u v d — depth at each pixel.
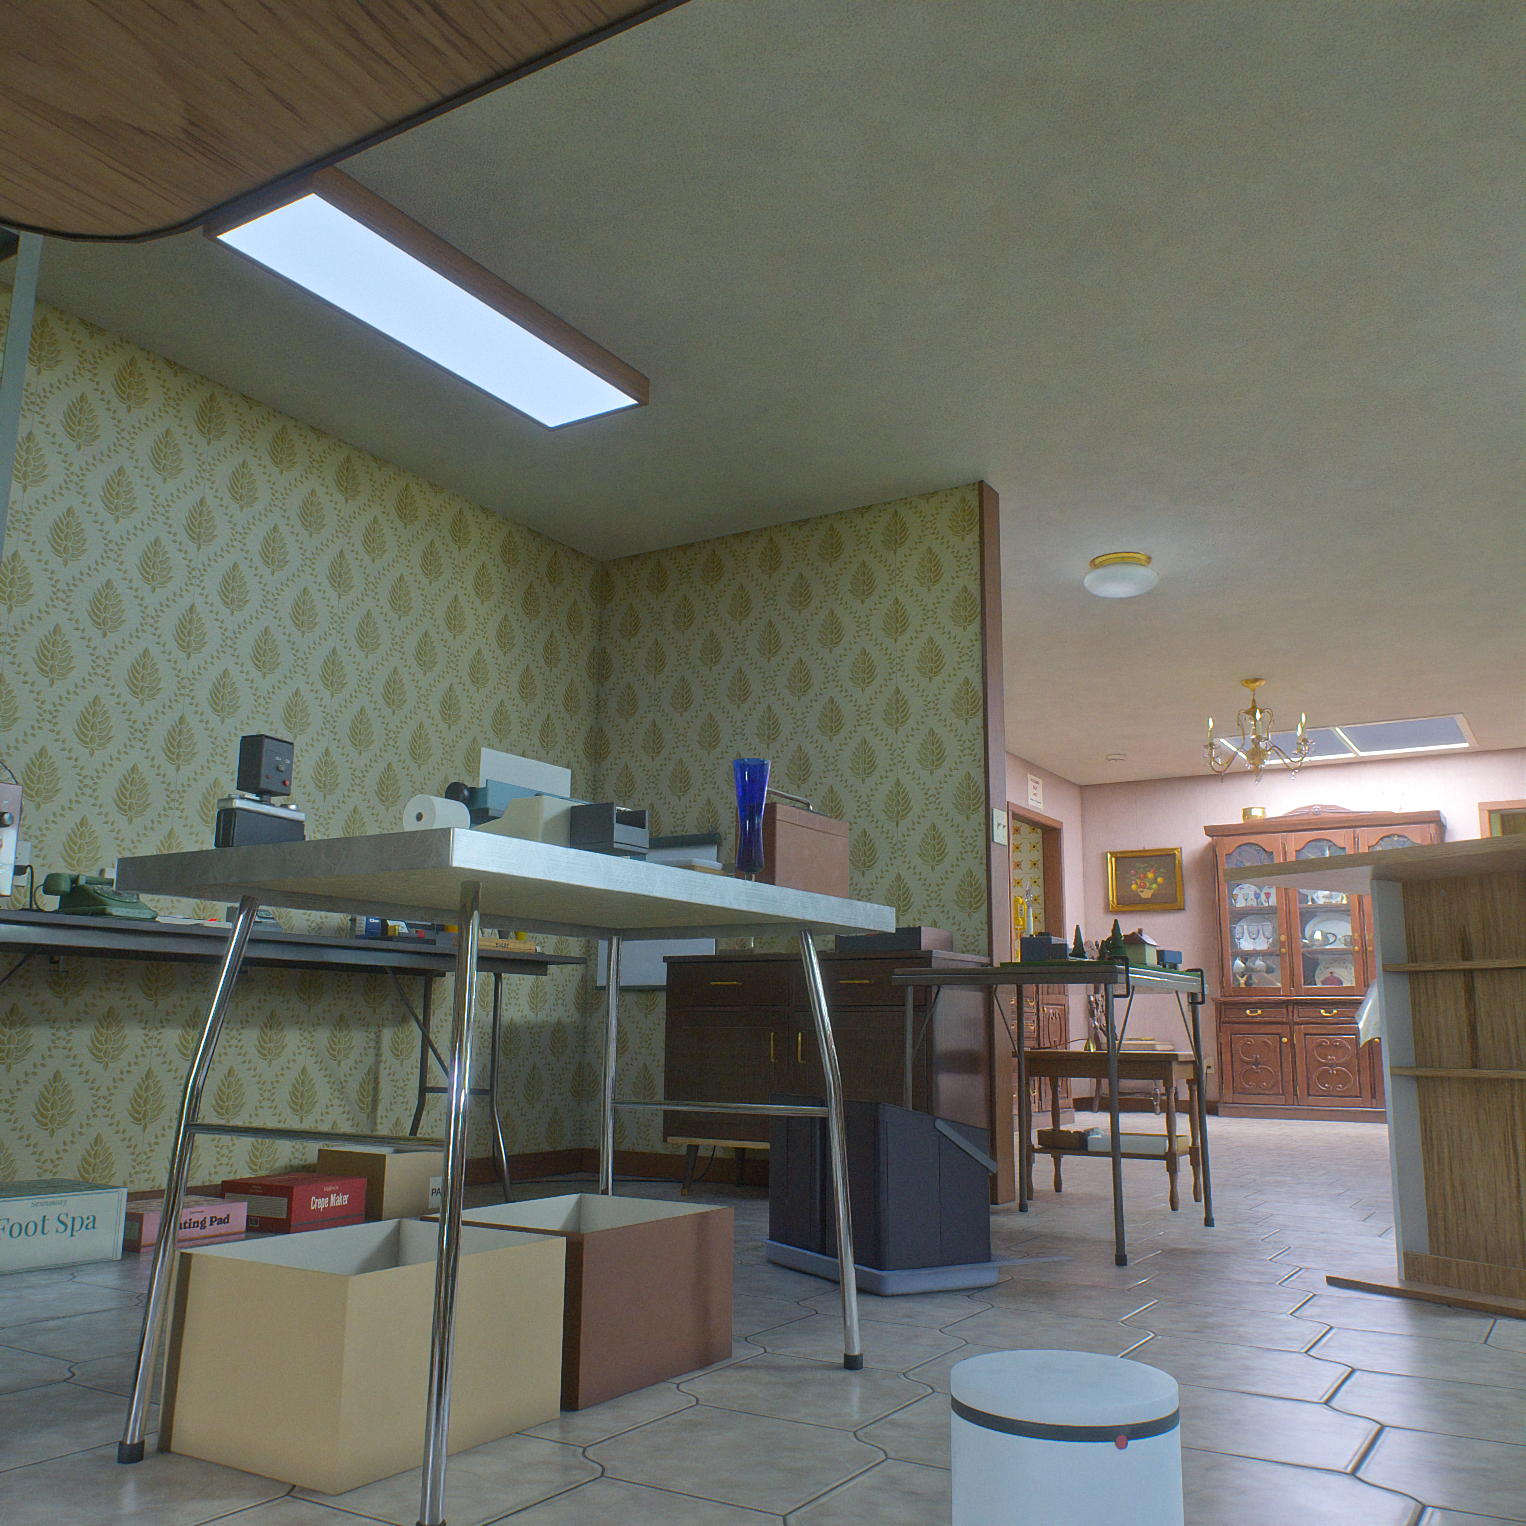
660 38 2.700
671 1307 2.151
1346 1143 7.094
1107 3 2.593
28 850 3.523
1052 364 3.996
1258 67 2.759
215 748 4.037
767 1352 2.317
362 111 0.295
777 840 2.214
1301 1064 9.116
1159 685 7.629
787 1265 3.149
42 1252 3.011
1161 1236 3.716
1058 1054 4.517
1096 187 3.159
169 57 0.279
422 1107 4.361
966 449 4.584
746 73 2.796
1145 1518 0.960
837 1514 1.538
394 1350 1.672
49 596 3.640
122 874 1.794
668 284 3.592
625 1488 1.617
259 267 3.374
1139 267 3.486
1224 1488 1.639
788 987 4.396
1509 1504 1.589
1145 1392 0.991
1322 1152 6.518
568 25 0.269
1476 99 2.844
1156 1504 0.968
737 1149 4.790
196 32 0.272
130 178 0.319
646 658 5.506
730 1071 4.450
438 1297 1.487
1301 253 3.414
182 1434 1.727
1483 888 3.026
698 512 5.168
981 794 4.644
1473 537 5.328
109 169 0.316
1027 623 6.511
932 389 4.161
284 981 4.169
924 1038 4.119
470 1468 1.684
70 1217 3.068
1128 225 3.306
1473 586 5.903
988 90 2.838
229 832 1.791
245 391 4.222
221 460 4.147
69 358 3.751
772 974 4.433
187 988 3.884
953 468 4.740
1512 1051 2.931
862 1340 2.416
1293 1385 2.130
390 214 3.245
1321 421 4.343
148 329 3.851
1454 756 9.336
